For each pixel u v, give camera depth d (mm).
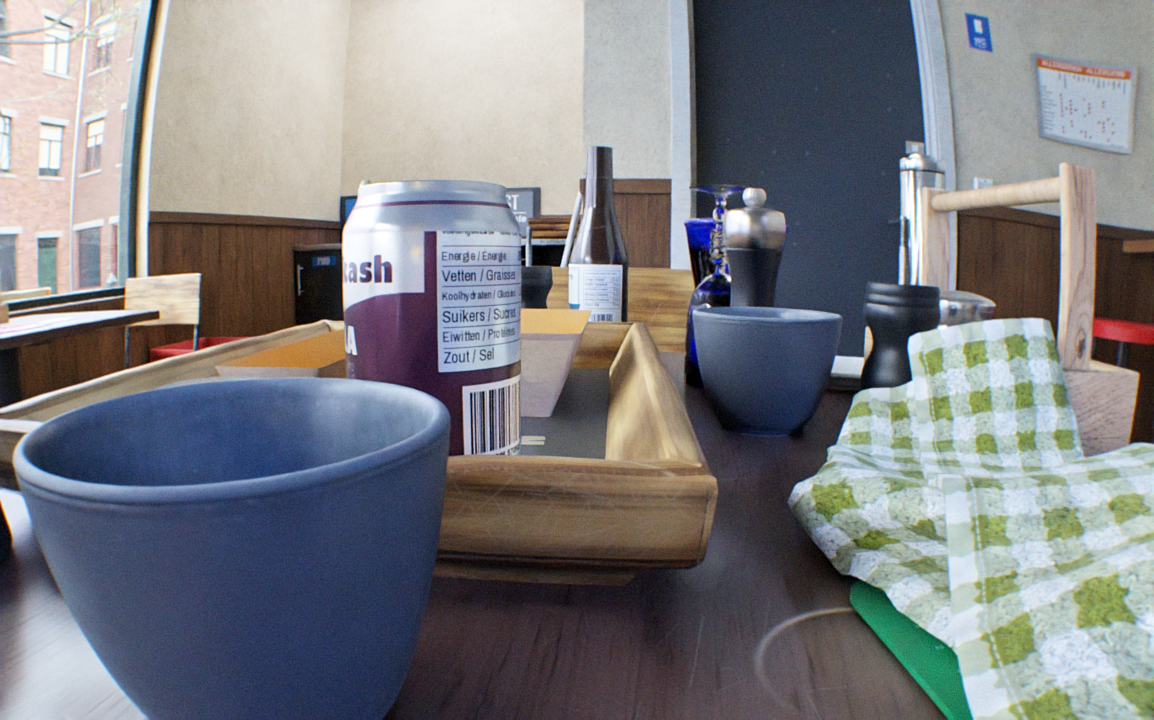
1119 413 276
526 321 533
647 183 2058
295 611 89
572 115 3713
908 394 327
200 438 150
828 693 139
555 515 175
